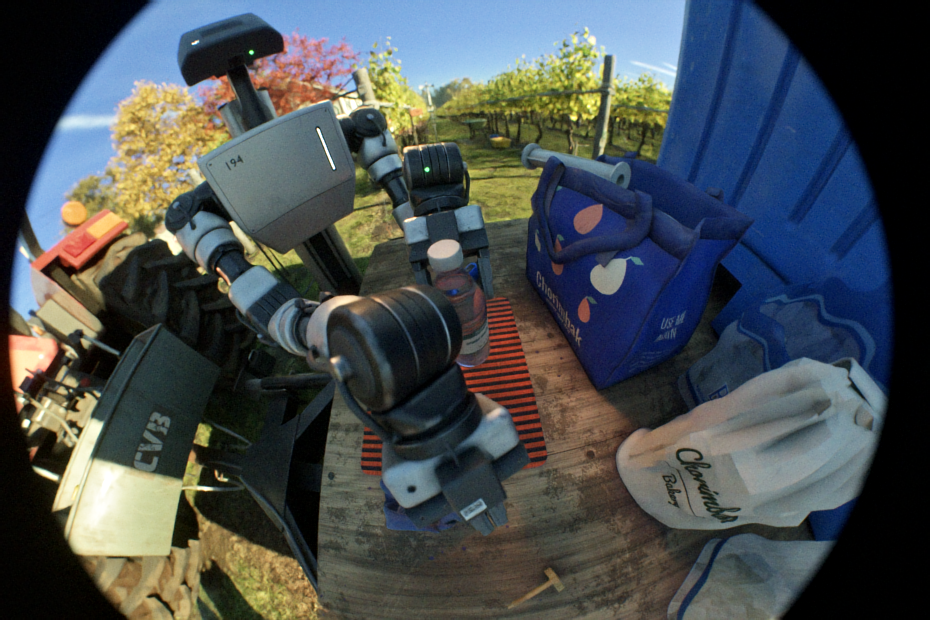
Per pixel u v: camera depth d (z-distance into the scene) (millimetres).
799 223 113
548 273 409
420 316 122
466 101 8447
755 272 220
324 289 731
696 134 243
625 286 240
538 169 2876
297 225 407
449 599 187
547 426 333
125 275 410
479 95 5842
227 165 239
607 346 290
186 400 387
